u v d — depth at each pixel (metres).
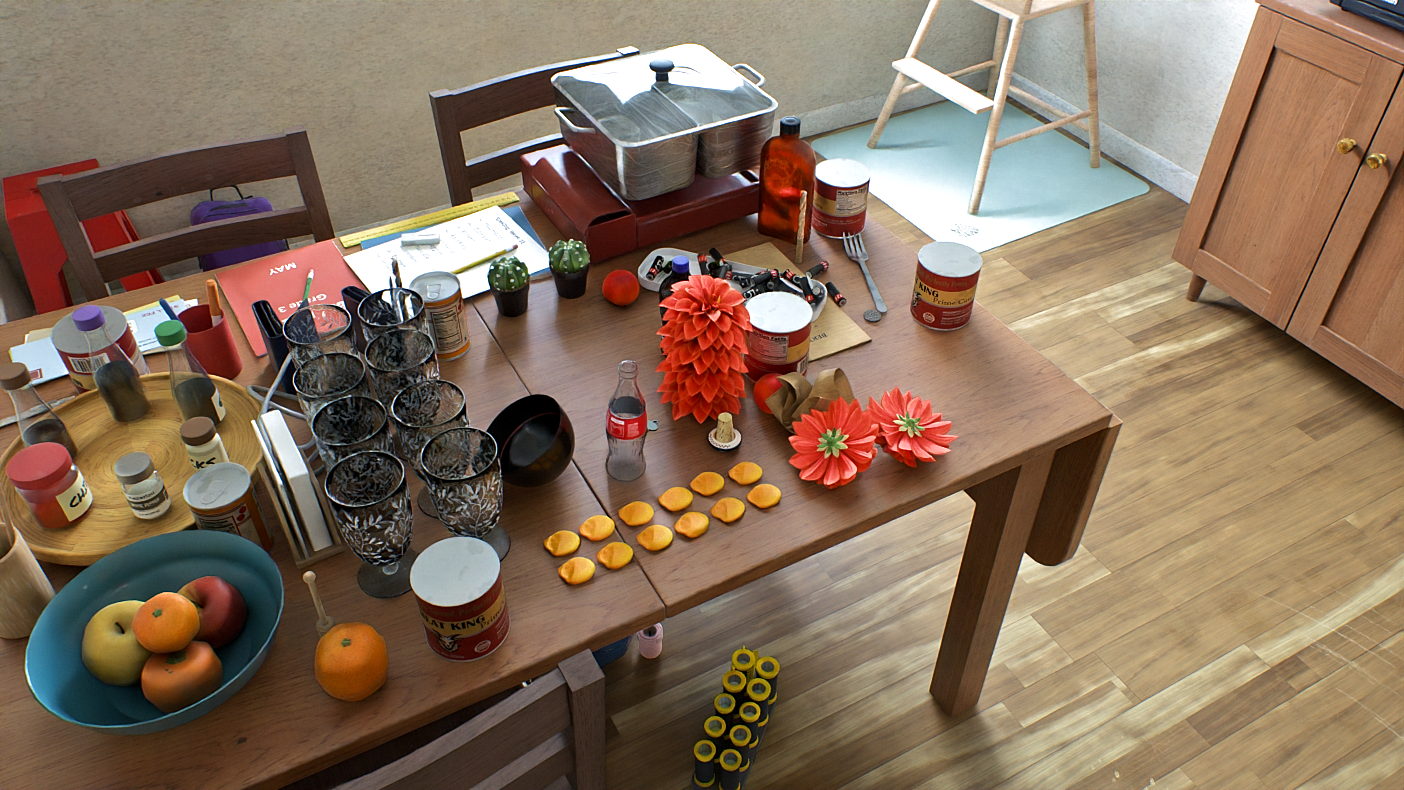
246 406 1.444
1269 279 2.655
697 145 1.712
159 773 1.076
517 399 1.504
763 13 3.295
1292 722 1.974
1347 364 2.531
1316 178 2.461
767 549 1.301
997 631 1.846
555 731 1.025
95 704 1.104
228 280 1.706
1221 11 3.050
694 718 1.971
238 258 2.752
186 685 1.082
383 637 1.201
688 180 1.735
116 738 1.105
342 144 2.889
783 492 1.373
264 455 1.275
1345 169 2.385
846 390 1.436
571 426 1.348
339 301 1.666
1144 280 3.030
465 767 0.963
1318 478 2.446
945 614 2.152
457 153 1.944
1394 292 2.382
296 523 1.233
